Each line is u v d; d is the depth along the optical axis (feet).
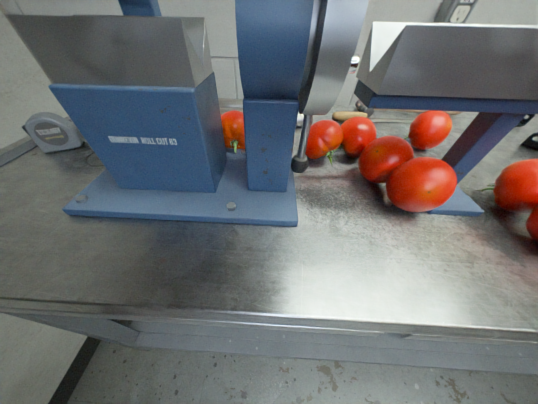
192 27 0.712
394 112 1.982
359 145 1.168
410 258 0.787
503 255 0.804
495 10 1.586
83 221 0.897
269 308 0.645
